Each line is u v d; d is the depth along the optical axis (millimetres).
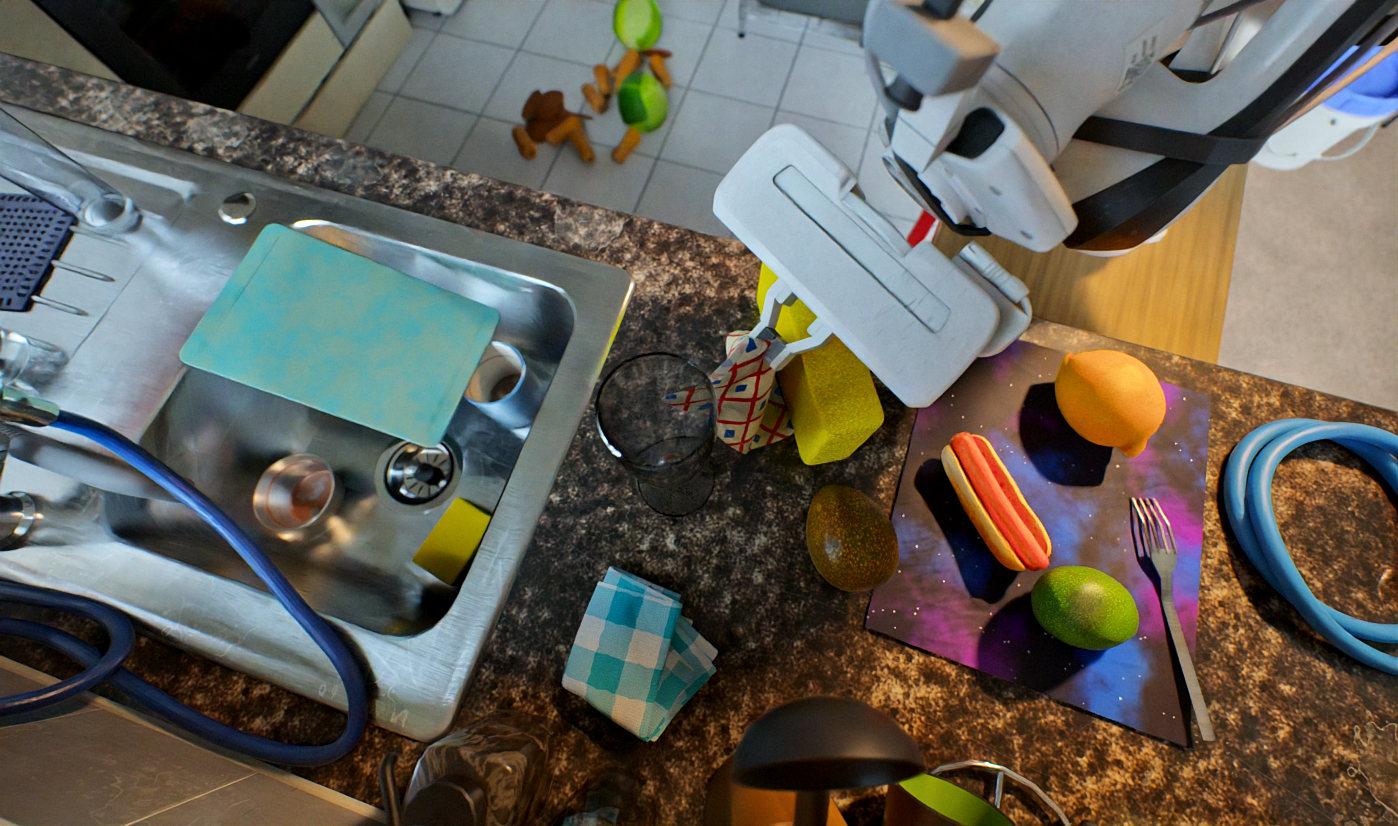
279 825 363
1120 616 381
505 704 432
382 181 605
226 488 600
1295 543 467
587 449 501
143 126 635
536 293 580
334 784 415
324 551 619
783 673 438
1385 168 1722
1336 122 1531
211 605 457
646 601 435
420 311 590
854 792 410
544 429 505
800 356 421
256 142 625
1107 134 306
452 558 591
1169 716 422
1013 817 404
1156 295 681
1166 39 248
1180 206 312
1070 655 436
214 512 451
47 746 365
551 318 623
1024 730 423
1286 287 1585
